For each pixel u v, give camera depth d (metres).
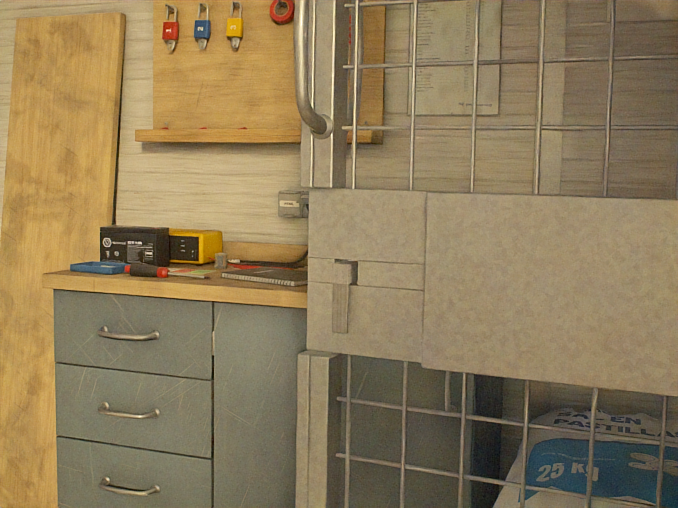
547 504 1.317
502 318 0.628
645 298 0.584
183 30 2.104
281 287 1.671
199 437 1.746
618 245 0.589
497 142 1.900
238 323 1.693
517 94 1.876
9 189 2.259
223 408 1.721
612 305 0.594
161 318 1.753
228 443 1.725
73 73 2.206
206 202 2.159
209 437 1.738
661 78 1.773
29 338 2.219
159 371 1.765
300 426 0.707
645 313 0.585
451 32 1.911
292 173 2.073
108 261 1.966
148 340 1.768
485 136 1.909
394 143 1.980
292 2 1.977
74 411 1.848
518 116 1.880
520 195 0.615
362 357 1.611
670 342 0.580
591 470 0.624
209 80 2.092
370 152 2.001
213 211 2.154
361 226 0.689
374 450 1.619
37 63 2.246
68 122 2.204
